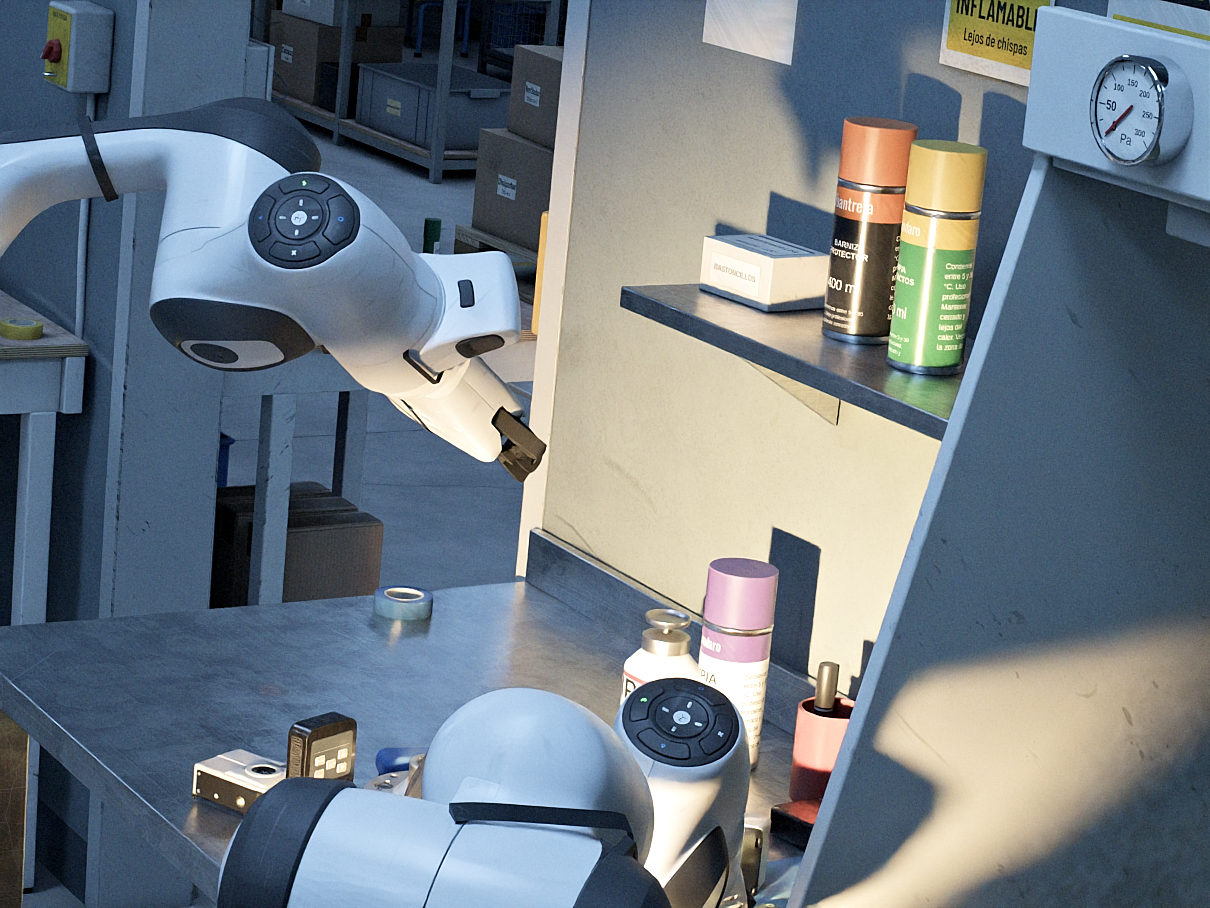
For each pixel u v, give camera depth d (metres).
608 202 3.319
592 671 3.162
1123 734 2.089
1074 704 2.057
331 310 2.004
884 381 2.605
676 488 3.222
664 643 2.977
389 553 6.522
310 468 7.112
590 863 1.430
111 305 4.422
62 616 4.605
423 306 2.065
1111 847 2.105
